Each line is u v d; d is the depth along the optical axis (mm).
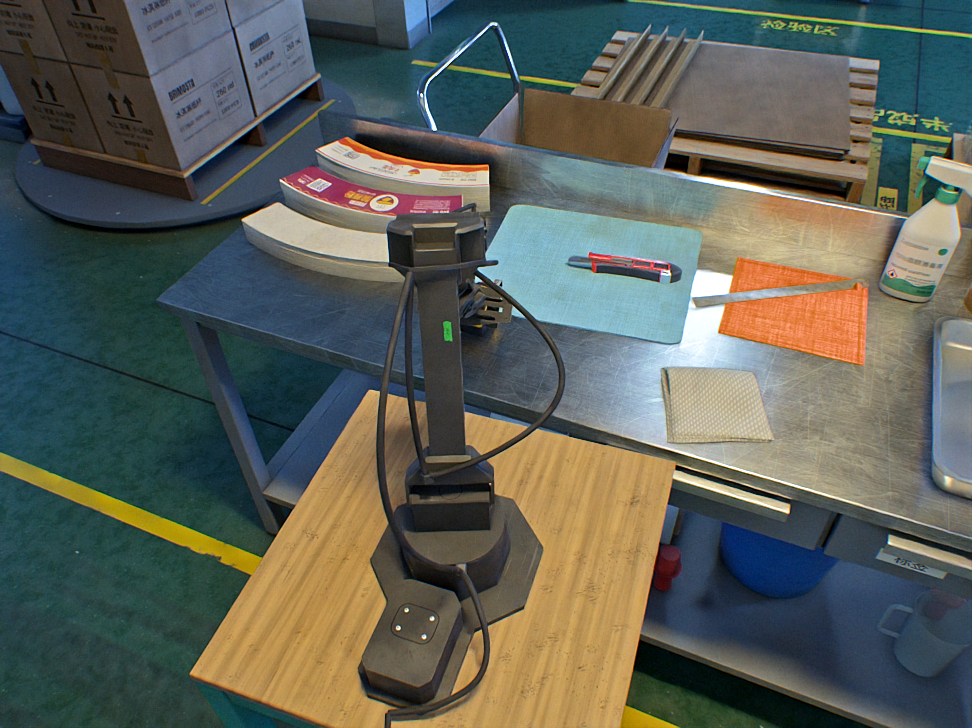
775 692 1650
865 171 2488
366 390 2078
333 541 992
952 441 1114
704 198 1498
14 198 3272
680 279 1408
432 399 812
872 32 4250
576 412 1186
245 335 1385
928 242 1267
